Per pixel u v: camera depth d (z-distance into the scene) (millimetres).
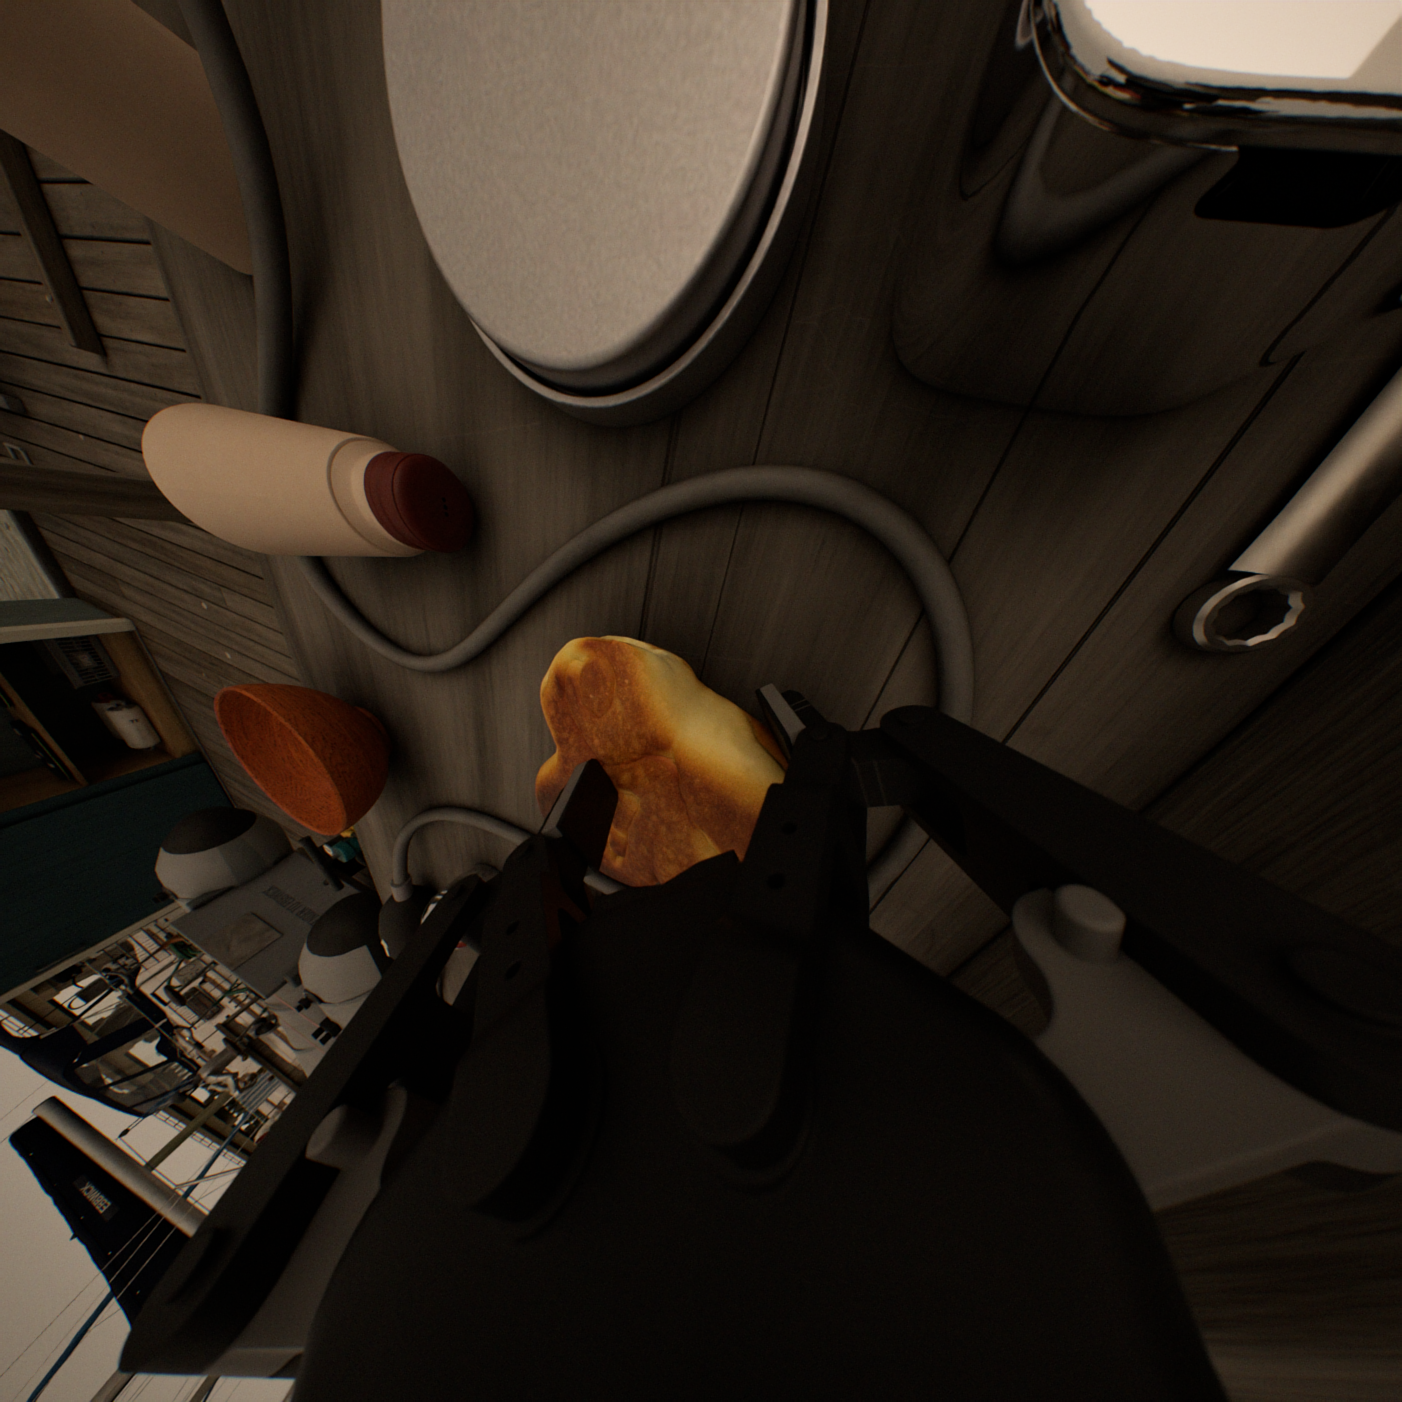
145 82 101
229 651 1913
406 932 306
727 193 72
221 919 1540
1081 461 92
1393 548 81
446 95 80
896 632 122
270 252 124
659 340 90
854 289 93
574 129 76
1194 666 101
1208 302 52
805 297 96
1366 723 80
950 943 168
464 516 147
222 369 171
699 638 147
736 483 110
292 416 168
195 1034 5060
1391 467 73
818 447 109
